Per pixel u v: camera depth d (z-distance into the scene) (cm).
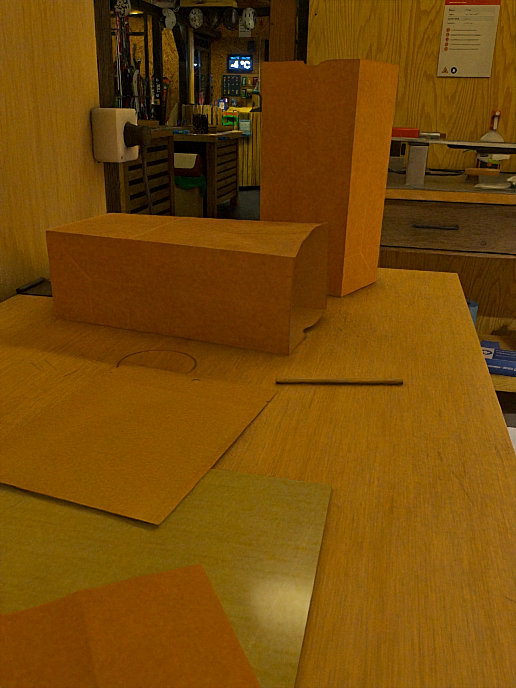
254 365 59.7
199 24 897.0
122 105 804.2
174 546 34.8
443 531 37.0
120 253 65.4
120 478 40.2
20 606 30.4
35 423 47.3
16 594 31.1
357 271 83.5
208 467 42.1
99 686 25.9
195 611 30.1
